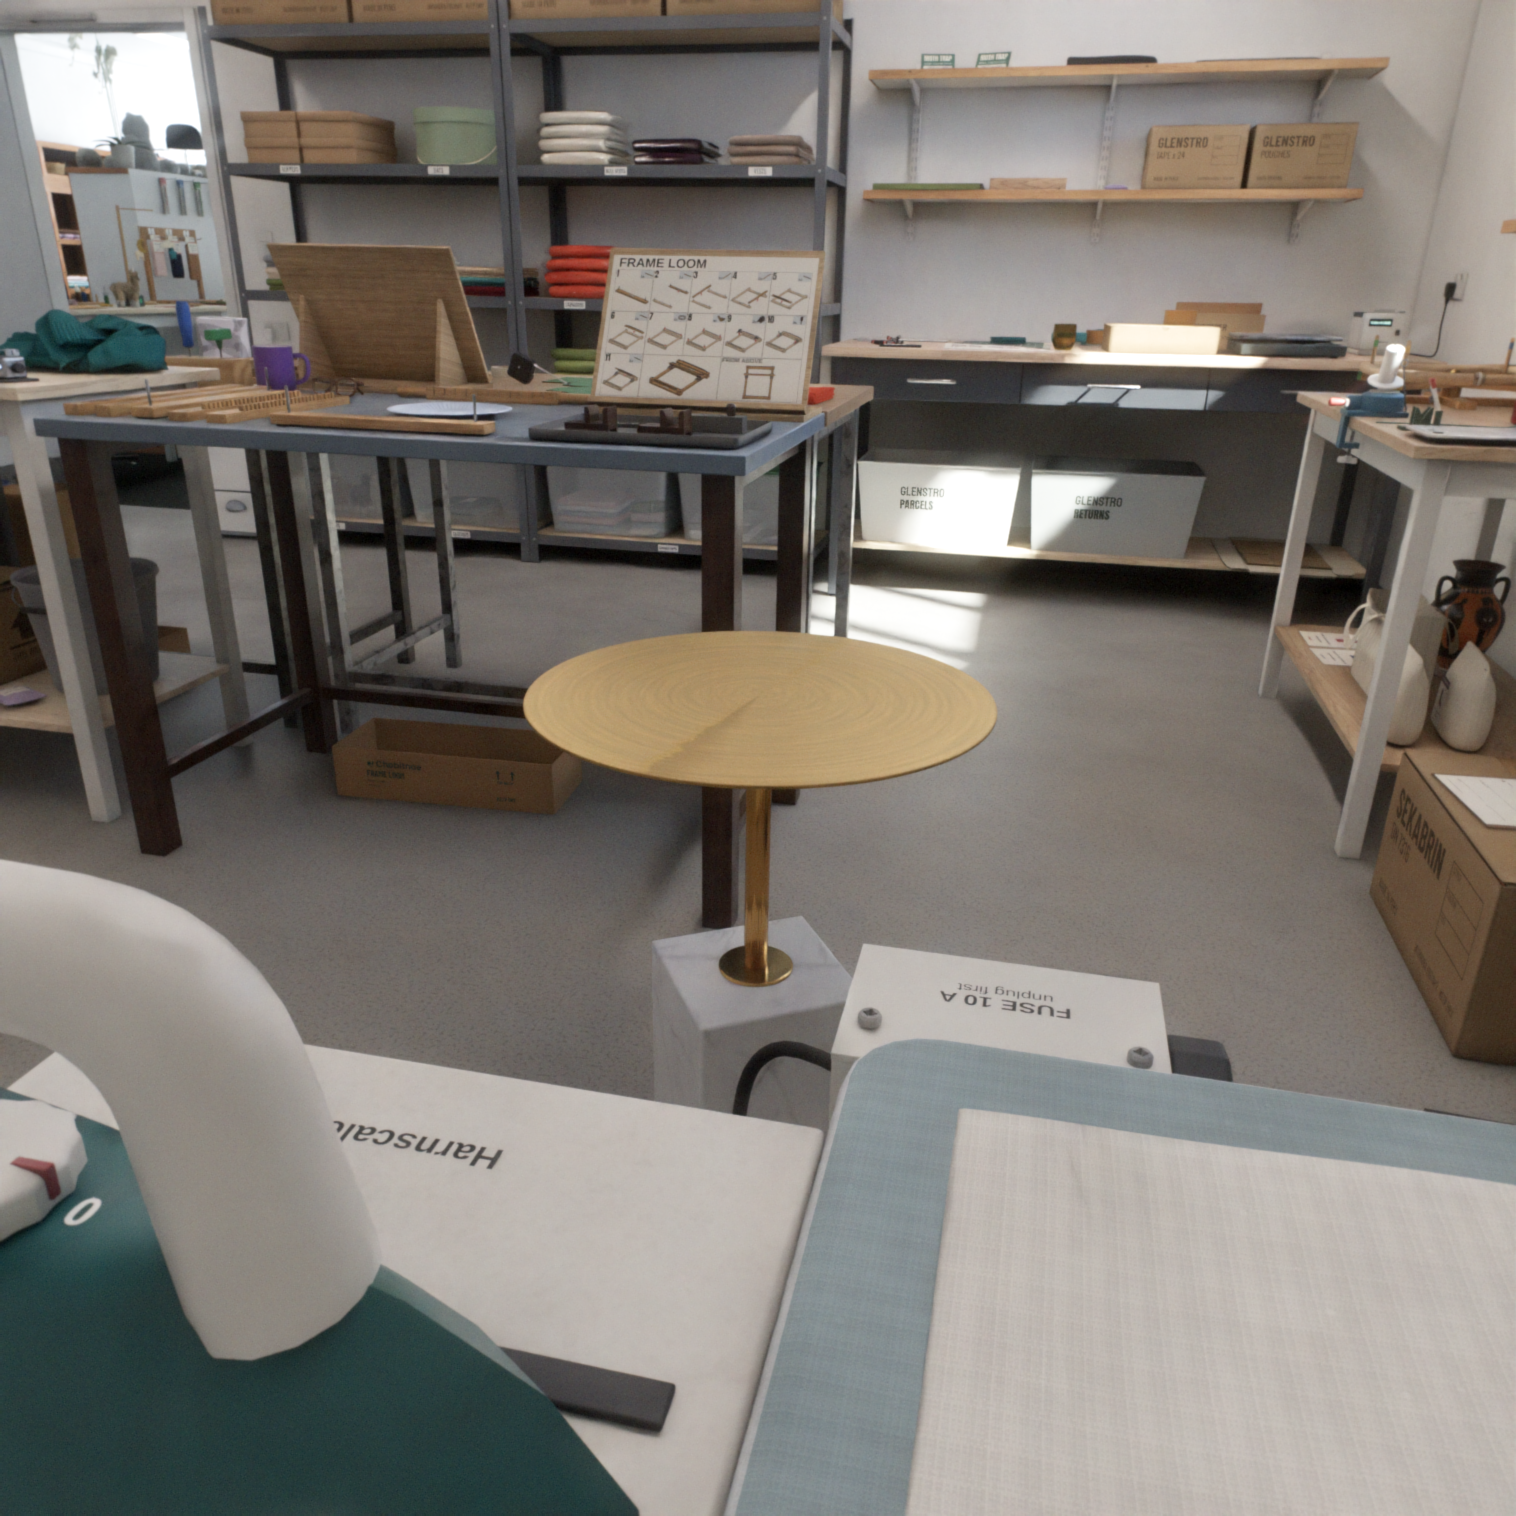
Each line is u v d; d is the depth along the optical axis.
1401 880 2.197
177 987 0.204
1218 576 4.869
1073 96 4.382
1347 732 2.609
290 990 1.994
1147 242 4.497
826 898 2.321
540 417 2.292
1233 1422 0.263
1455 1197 0.329
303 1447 0.220
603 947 2.138
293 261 2.689
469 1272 0.320
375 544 5.269
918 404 4.892
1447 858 1.982
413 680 3.008
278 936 2.155
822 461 5.065
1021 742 3.132
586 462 1.911
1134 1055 0.428
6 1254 0.231
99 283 7.358
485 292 4.696
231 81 5.052
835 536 4.455
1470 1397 0.271
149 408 2.119
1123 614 4.372
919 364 4.168
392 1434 0.222
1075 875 2.431
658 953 1.540
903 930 2.212
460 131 4.496
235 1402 0.221
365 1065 0.403
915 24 4.412
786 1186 0.352
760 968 1.494
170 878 2.353
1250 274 4.459
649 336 2.378
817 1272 0.303
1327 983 2.071
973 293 4.695
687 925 2.215
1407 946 2.131
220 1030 0.206
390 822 2.609
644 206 4.855
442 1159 0.361
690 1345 0.300
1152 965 2.114
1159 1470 0.253
